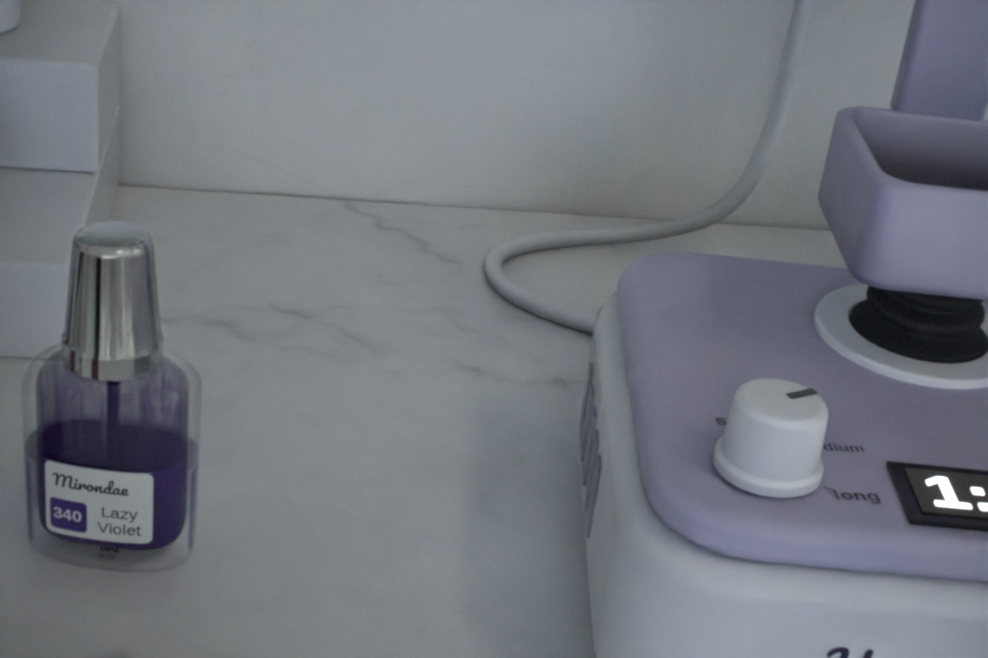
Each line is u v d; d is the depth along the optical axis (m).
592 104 0.563
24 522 0.377
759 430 0.308
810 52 0.563
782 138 0.578
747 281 0.401
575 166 0.574
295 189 0.566
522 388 0.461
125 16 0.530
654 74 0.560
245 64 0.542
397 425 0.435
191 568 0.369
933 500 0.316
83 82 0.472
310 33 0.540
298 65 0.544
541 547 0.392
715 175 0.582
